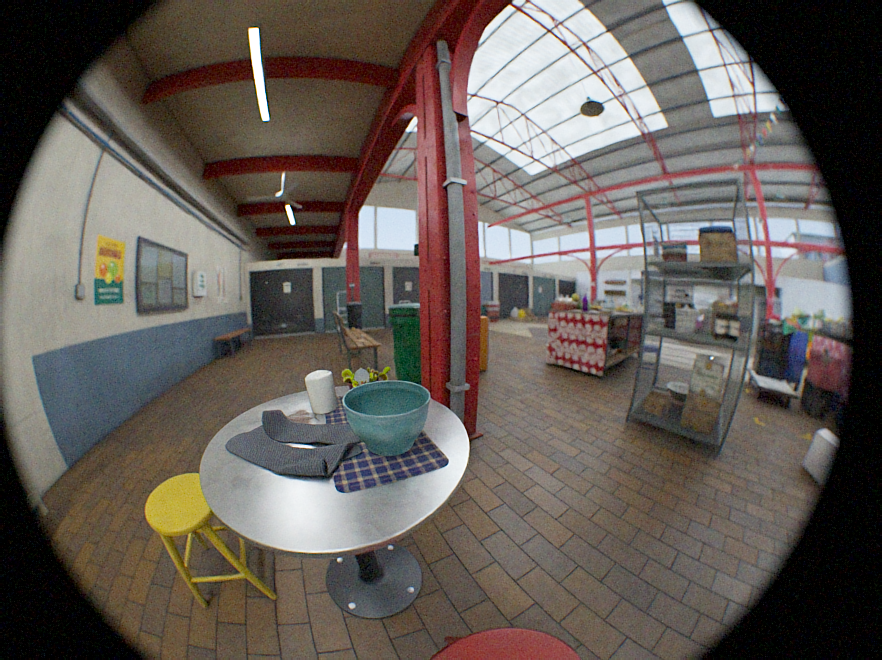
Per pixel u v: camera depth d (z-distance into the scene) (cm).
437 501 28.9
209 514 37.6
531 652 12.5
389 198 1468.0
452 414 56.4
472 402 157.2
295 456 36.4
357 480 32.8
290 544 19.0
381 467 36.4
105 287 91.9
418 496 30.0
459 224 123.9
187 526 29.5
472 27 69.6
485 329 306.4
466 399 154.5
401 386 49.7
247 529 19.2
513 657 12.4
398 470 35.8
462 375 137.9
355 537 22.0
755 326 419.3
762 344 96.7
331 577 54.7
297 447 39.7
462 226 125.1
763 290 352.0
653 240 140.1
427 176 134.8
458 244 125.6
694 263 89.5
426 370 162.2
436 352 146.0
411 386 48.8
